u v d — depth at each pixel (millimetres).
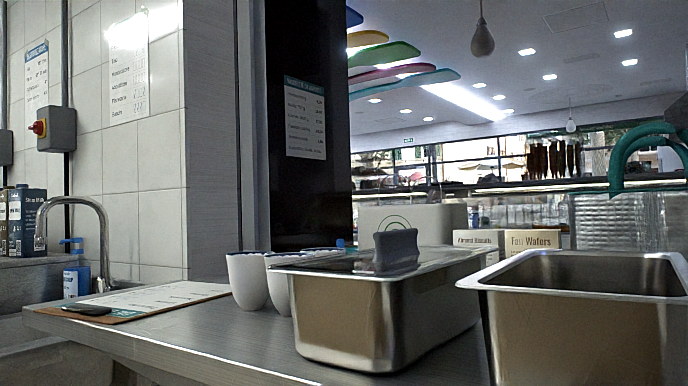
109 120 1315
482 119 10135
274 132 1411
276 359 481
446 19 4804
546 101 8868
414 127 11636
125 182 1258
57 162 1518
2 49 1771
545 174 3178
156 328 628
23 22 1707
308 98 1553
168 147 1138
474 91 7909
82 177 1410
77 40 1441
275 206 1399
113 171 1298
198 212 1119
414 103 8342
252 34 1288
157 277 1160
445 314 497
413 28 5019
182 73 1106
